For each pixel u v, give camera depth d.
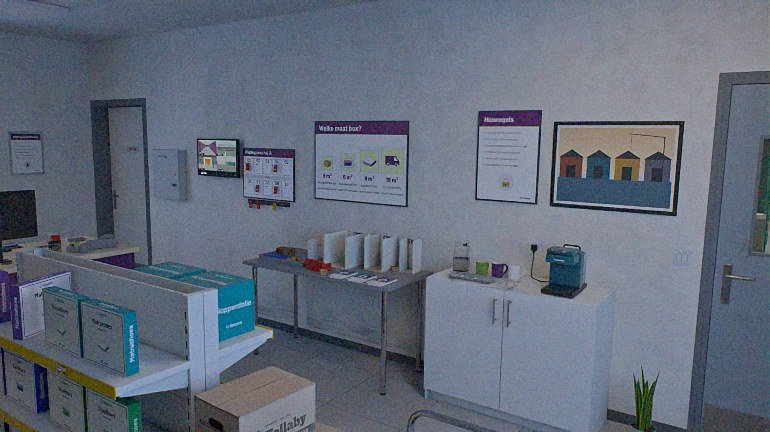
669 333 3.434
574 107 3.611
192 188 5.815
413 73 4.238
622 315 3.576
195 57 5.585
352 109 4.585
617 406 3.651
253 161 5.258
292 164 4.990
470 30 3.951
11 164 6.084
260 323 5.439
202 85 5.569
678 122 3.281
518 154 3.832
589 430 3.320
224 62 5.362
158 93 5.969
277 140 5.082
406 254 4.337
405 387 4.115
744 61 3.085
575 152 3.630
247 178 5.325
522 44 3.757
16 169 6.135
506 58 3.827
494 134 3.914
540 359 3.423
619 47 3.428
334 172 4.735
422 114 4.231
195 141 5.714
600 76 3.505
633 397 3.589
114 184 6.898
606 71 3.483
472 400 3.712
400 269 4.285
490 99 3.920
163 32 5.821
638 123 3.400
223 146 5.397
